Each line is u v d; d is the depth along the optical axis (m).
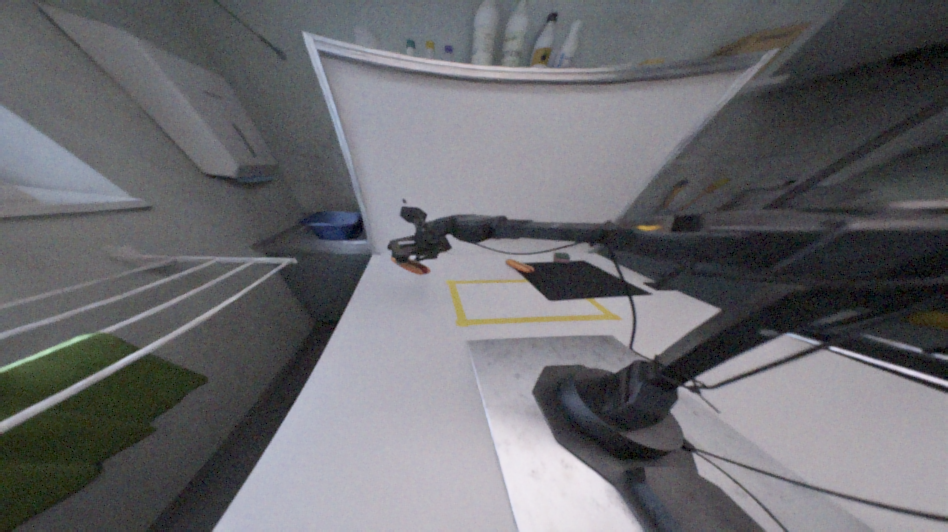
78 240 0.636
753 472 0.378
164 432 0.809
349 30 1.014
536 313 0.676
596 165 0.860
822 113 1.415
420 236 0.409
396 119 0.699
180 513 0.900
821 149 1.544
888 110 1.459
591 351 0.540
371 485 0.326
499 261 1.029
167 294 0.767
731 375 0.526
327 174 1.322
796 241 0.159
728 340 0.224
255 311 1.071
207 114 0.823
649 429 0.335
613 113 0.760
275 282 1.197
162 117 0.799
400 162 0.776
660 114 0.784
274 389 1.213
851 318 1.431
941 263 0.158
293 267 1.174
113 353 0.430
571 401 0.380
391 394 0.427
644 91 0.739
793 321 0.197
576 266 1.002
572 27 0.987
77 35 0.716
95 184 0.701
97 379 0.354
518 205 0.936
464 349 0.533
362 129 0.708
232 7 0.991
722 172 1.555
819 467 0.406
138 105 0.787
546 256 1.109
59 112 0.665
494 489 0.328
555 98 0.713
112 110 0.741
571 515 0.313
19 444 0.381
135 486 0.786
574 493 0.327
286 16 0.997
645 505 0.318
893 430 0.472
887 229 0.144
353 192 1.401
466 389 0.442
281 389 1.220
